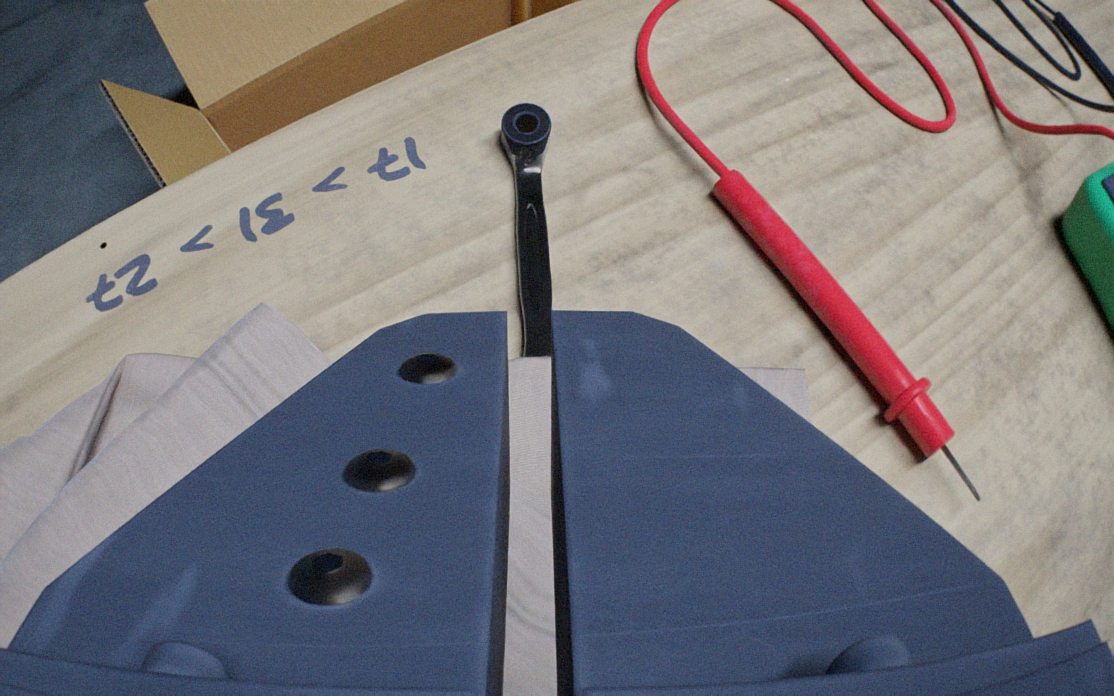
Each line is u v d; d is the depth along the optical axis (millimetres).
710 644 55
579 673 53
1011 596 55
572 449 79
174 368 219
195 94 1045
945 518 203
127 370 217
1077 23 308
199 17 1036
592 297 234
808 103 266
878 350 212
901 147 259
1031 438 212
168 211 251
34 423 221
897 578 59
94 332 233
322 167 256
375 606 60
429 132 261
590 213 247
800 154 256
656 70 272
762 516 68
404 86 270
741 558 63
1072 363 222
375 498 73
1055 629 185
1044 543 197
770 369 221
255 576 63
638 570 62
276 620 58
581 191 250
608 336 103
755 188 241
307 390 92
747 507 69
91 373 227
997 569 196
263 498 73
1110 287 217
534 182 248
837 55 274
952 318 230
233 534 68
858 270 237
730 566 62
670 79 270
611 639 56
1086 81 285
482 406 87
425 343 103
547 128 249
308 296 236
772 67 274
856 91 270
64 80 1532
